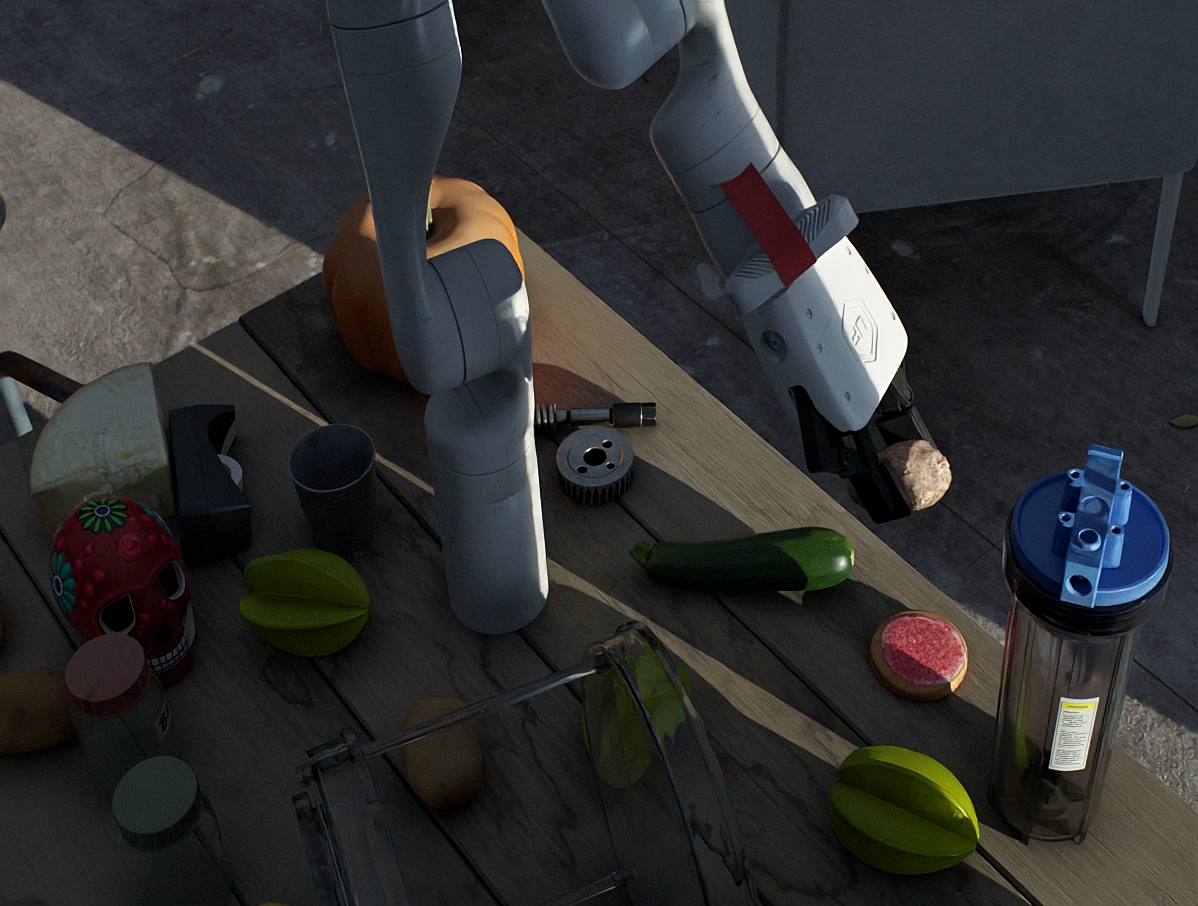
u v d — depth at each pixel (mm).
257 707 1465
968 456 2765
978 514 2676
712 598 1522
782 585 1497
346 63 1228
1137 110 2654
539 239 3222
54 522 1588
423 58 1217
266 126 3535
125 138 3534
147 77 3692
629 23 1013
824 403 1082
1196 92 2650
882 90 2584
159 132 3542
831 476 2751
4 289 3206
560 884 1329
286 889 1340
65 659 1514
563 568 1556
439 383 1321
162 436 1607
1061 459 2750
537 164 3390
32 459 1580
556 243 3211
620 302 3081
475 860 1348
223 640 1519
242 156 3465
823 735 1413
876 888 1311
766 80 2691
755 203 1040
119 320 3124
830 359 1076
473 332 1307
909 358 2933
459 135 3475
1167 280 3041
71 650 1521
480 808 1382
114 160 3481
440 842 1362
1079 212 3190
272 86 3640
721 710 1436
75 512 1468
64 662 1512
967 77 2585
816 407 1086
